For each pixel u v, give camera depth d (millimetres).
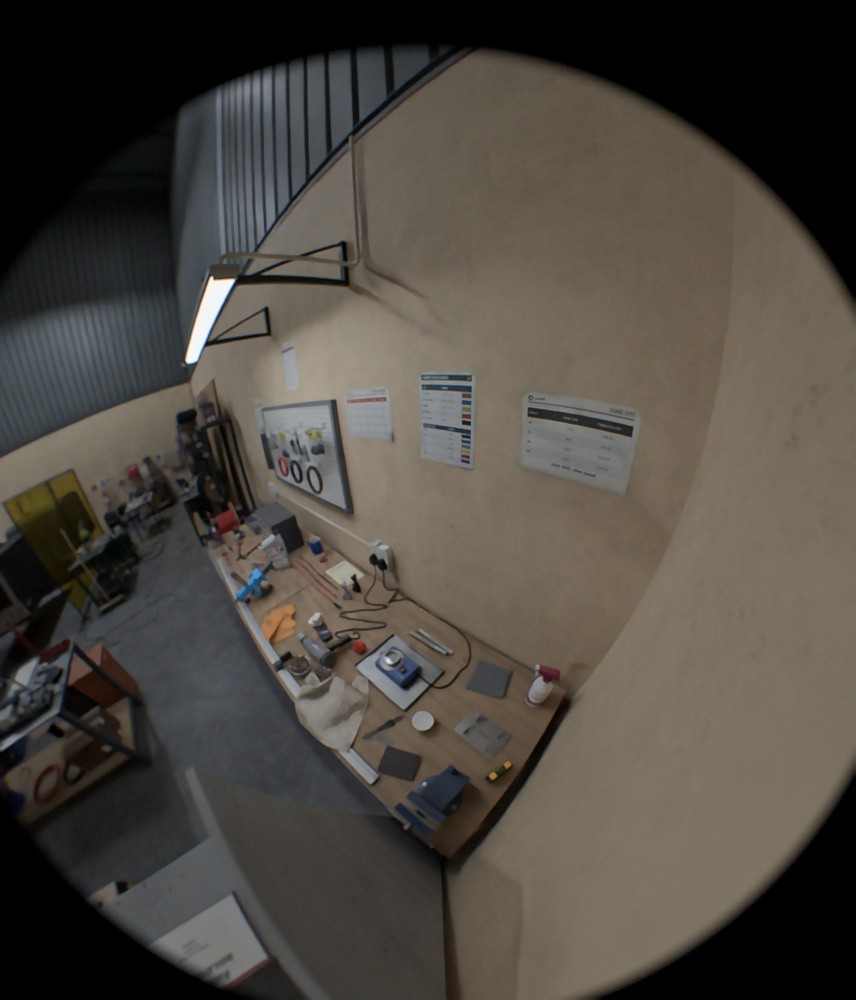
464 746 779
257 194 726
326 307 886
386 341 798
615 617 685
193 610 2477
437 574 1197
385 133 310
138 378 3869
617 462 525
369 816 558
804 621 67
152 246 2499
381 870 249
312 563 1707
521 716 850
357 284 734
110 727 970
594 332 418
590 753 349
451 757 748
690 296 246
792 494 101
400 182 415
